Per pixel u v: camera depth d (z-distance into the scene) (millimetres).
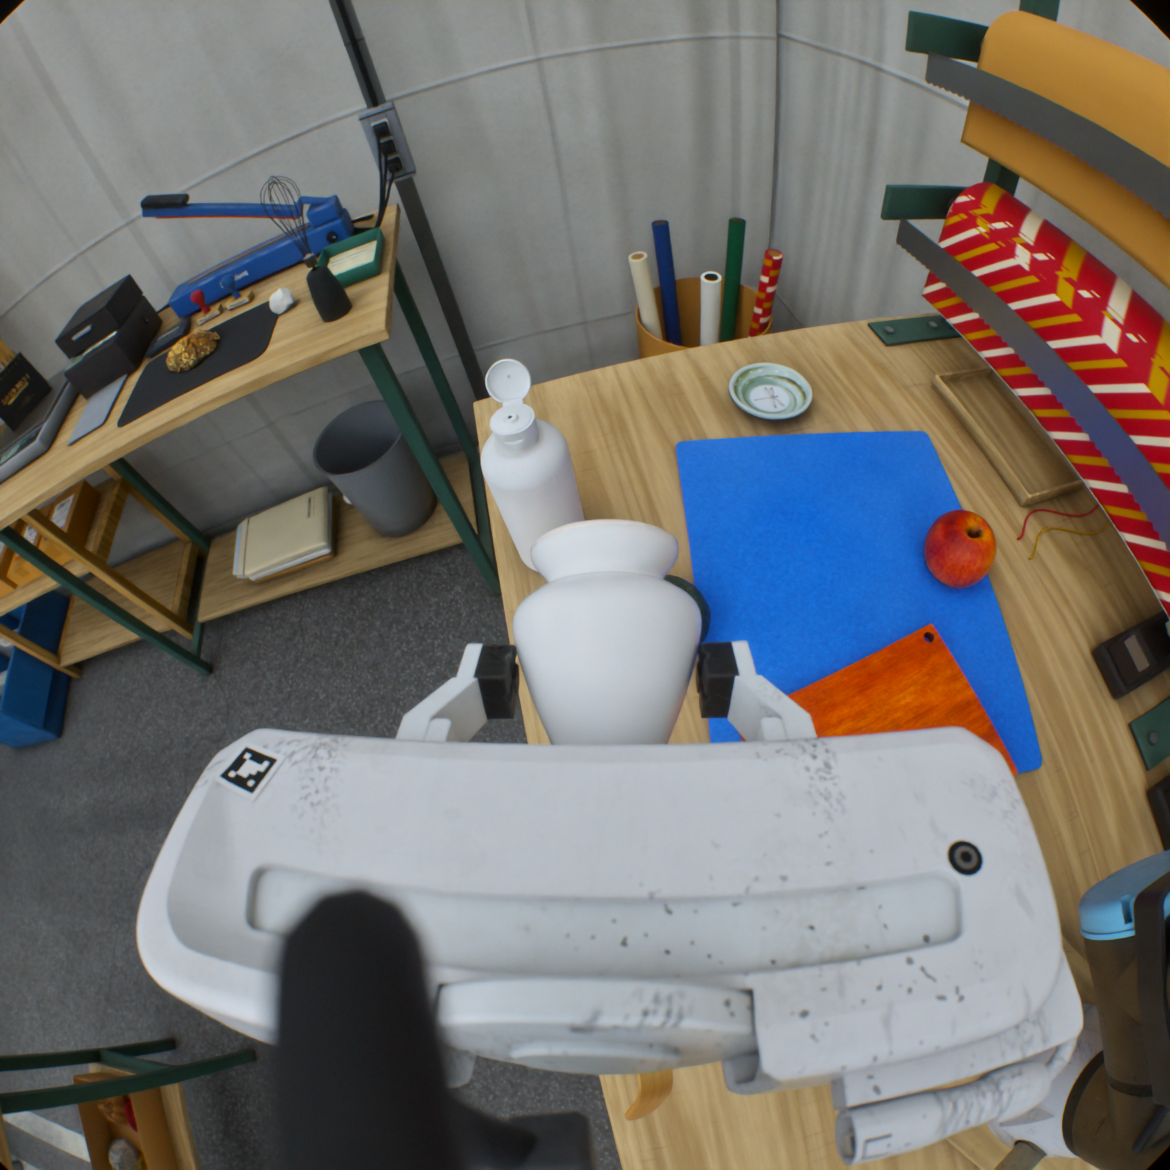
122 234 908
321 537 1524
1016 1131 195
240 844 101
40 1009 1026
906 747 113
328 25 695
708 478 556
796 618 469
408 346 1467
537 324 1502
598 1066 80
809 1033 68
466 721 157
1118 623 405
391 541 1573
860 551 490
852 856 94
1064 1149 156
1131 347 292
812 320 1345
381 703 1438
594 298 1462
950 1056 67
